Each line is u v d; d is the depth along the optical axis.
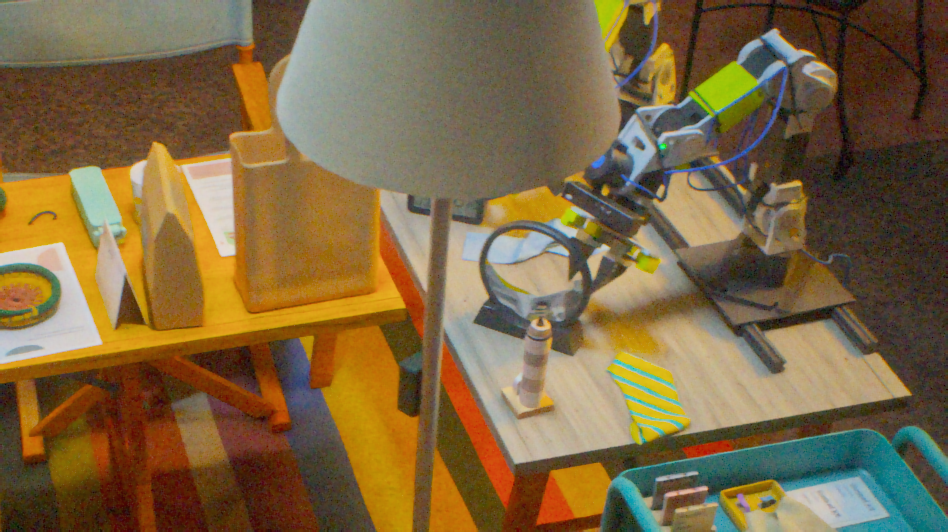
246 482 3.326
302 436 3.430
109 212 2.600
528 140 1.485
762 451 2.267
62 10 3.114
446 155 1.478
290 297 2.470
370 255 2.459
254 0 4.858
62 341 2.419
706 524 2.182
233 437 3.427
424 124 1.469
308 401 3.513
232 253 2.584
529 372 2.285
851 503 2.281
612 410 2.346
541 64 1.461
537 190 2.763
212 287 2.522
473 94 1.454
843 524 2.251
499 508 3.276
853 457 2.325
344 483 3.326
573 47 1.482
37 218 2.656
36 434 3.383
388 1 1.438
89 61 3.189
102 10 3.138
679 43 4.681
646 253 2.297
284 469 3.355
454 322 2.494
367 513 3.262
